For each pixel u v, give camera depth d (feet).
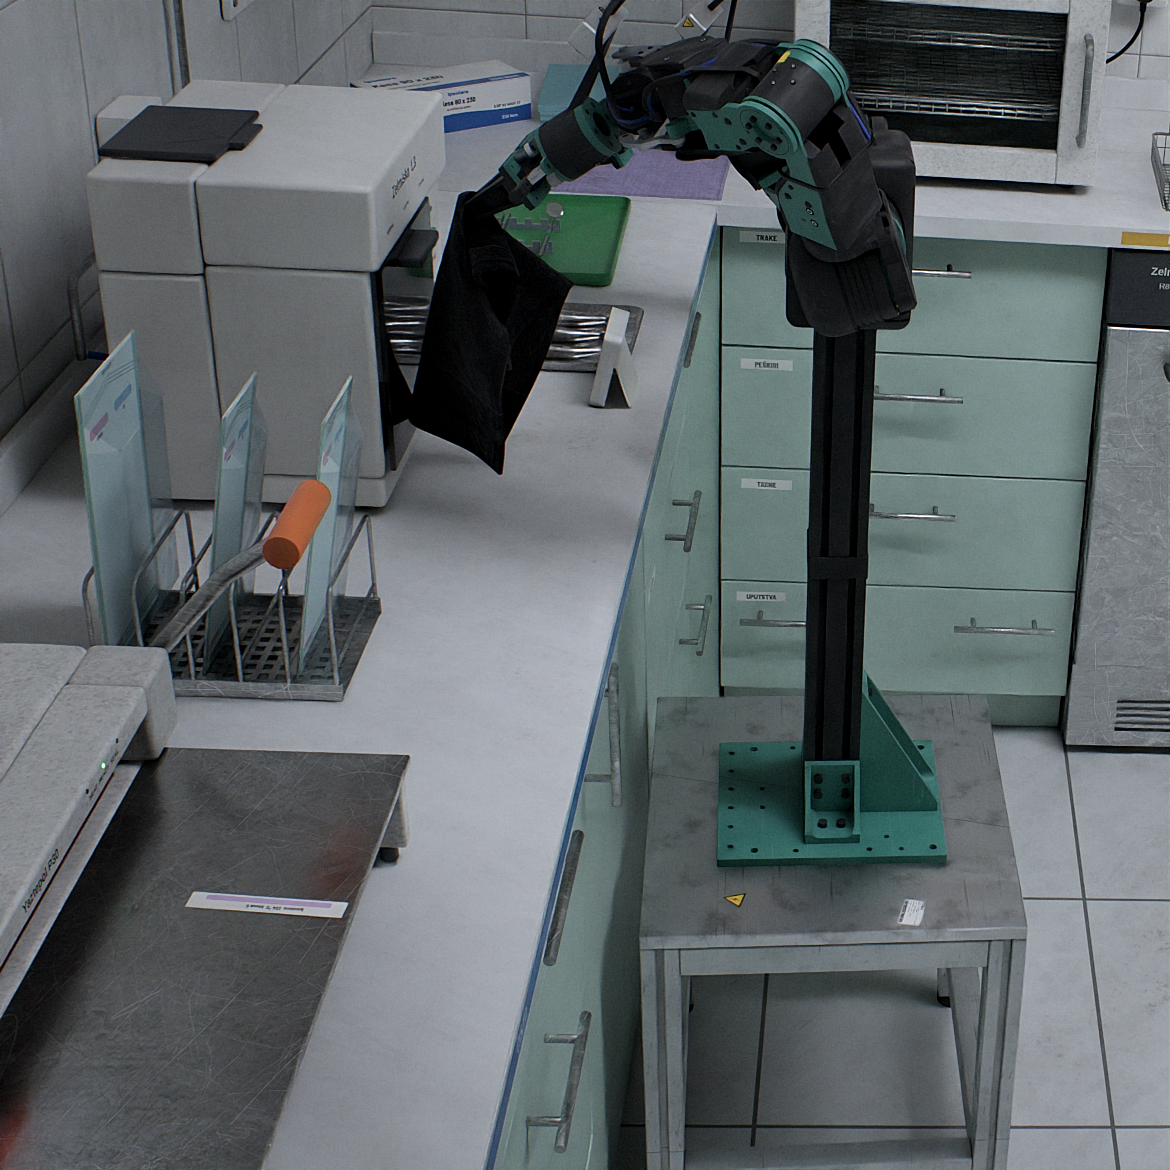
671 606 8.787
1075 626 10.259
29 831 3.856
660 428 6.822
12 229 5.975
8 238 5.950
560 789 4.972
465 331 5.908
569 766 5.062
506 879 4.643
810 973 8.805
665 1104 6.981
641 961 6.641
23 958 3.838
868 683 7.236
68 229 6.411
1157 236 9.142
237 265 5.673
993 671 10.286
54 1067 3.596
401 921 4.473
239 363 5.803
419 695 5.270
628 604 7.171
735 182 9.141
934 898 6.937
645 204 8.770
